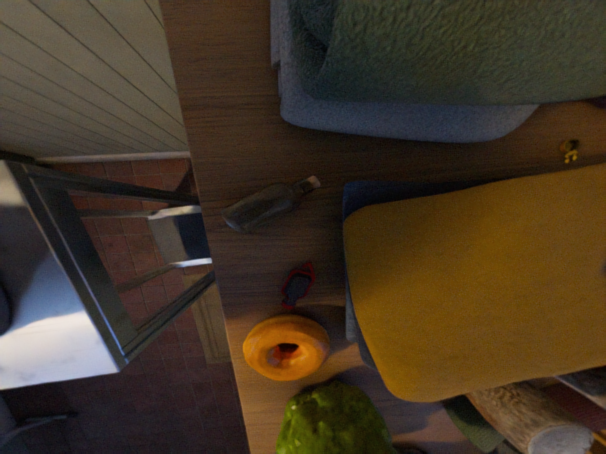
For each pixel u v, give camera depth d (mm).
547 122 186
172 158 1004
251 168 183
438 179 194
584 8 74
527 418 158
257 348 186
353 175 189
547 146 191
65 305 258
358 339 180
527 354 170
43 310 259
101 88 470
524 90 99
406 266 145
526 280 159
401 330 160
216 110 172
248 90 169
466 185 150
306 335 186
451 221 138
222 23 158
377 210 133
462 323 163
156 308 1185
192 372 1299
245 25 159
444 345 164
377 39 74
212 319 1210
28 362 275
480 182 152
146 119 621
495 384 171
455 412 246
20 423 1328
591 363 175
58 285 252
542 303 165
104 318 285
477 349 167
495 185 135
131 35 340
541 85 97
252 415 249
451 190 150
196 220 835
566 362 173
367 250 139
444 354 164
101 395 1307
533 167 195
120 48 364
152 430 1393
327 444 161
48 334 267
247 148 179
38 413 1317
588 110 185
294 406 213
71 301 258
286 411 216
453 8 68
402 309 157
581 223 147
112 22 316
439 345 163
